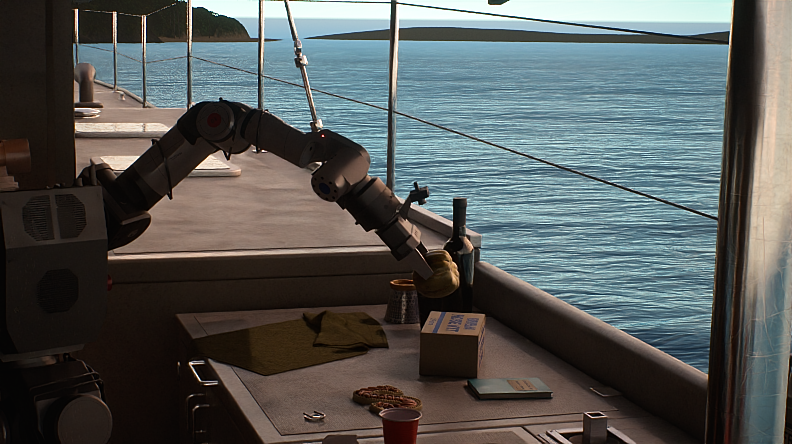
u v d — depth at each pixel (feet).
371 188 8.499
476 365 9.145
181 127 8.721
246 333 10.217
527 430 8.103
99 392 8.164
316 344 9.901
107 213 8.650
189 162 8.785
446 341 9.147
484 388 8.772
